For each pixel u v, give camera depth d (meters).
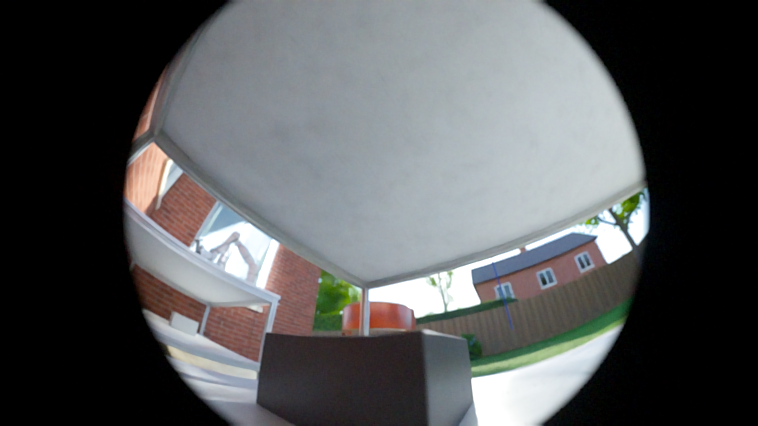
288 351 0.253
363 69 0.328
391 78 0.343
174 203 1.814
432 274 0.958
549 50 0.252
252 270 1.457
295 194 0.577
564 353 1.288
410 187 0.566
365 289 1.087
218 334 1.802
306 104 0.375
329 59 0.308
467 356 0.342
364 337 0.214
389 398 0.153
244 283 0.986
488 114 0.393
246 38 0.243
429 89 0.359
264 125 0.401
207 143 0.411
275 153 0.463
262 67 0.299
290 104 0.371
